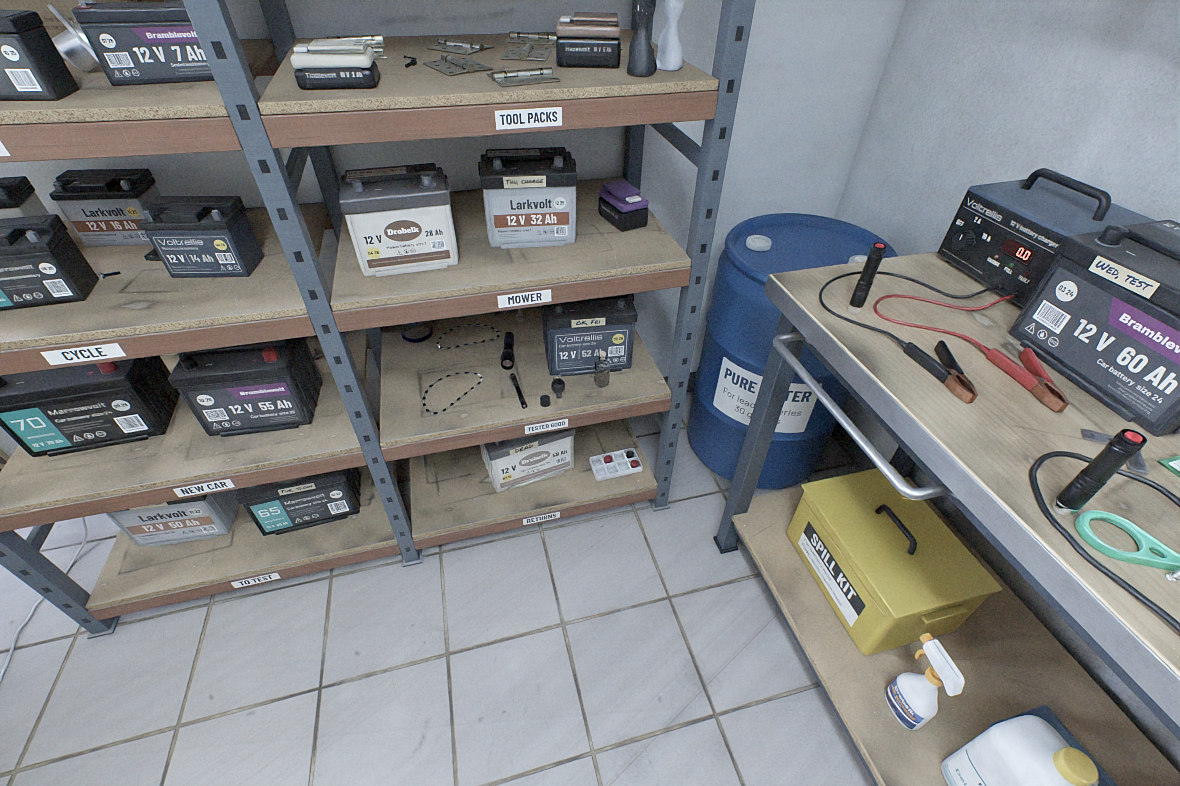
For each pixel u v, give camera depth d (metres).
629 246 1.223
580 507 1.651
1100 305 0.810
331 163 1.300
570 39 0.978
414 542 1.554
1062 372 0.869
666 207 1.637
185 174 1.274
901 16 1.460
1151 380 0.765
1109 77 1.051
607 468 1.726
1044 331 0.891
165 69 0.862
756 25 1.381
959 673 1.014
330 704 1.333
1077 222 0.934
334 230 1.391
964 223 1.070
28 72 0.763
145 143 0.804
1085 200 1.002
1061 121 1.137
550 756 1.257
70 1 0.913
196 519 1.479
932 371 0.864
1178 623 0.563
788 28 1.405
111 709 1.326
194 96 0.826
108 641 1.443
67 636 1.455
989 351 0.892
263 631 1.462
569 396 1.416
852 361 0.901
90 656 1.416
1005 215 0.993
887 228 1.612
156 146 0.809
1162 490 0.699
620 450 1.759
